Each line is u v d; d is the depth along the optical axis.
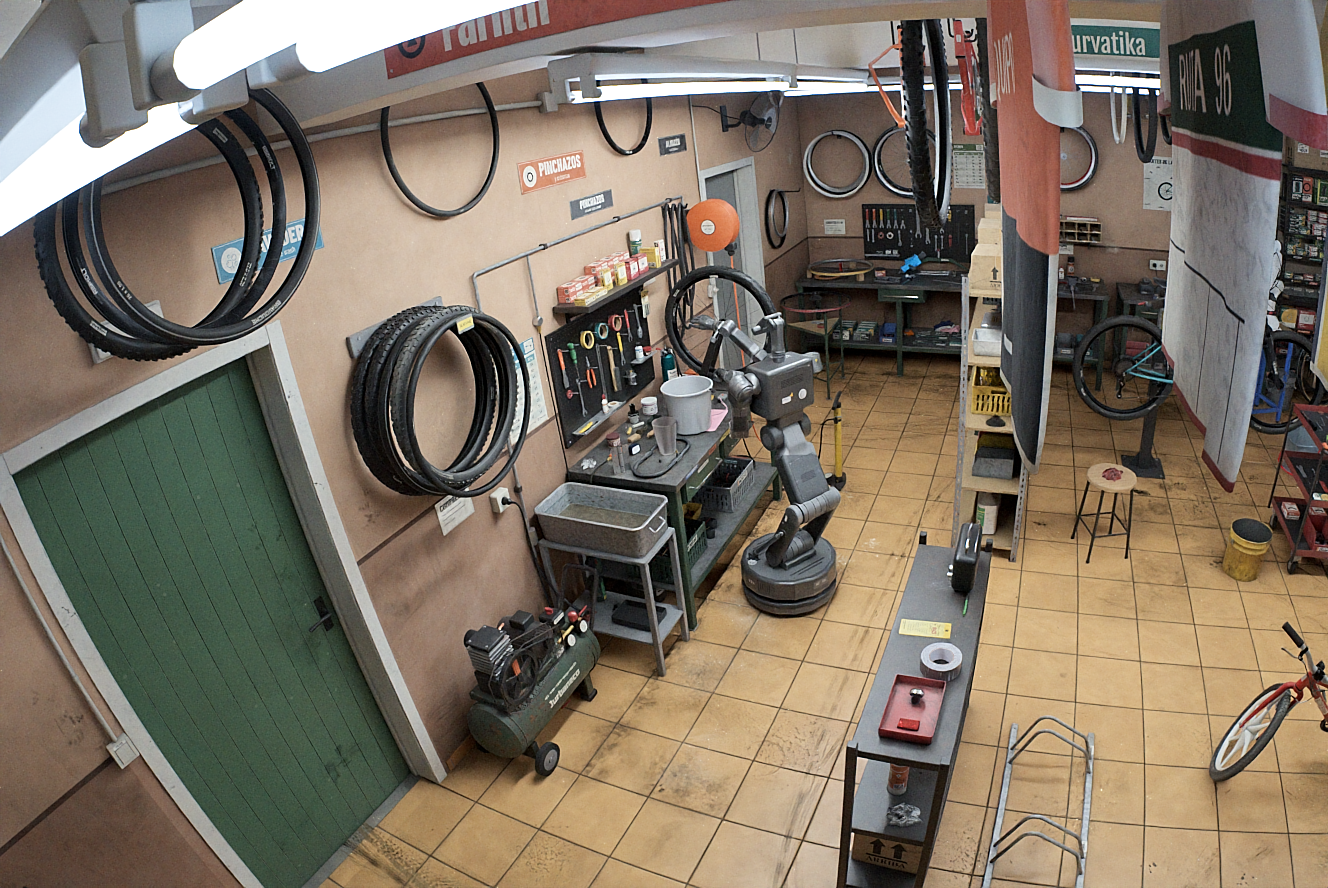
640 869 2.522
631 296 4.198
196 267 1.879
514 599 3.462
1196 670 2.895
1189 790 2.312
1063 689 3.024
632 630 3.588
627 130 4.019
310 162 1.600
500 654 2.817
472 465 2.790
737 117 5.424
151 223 1.718
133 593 1.871
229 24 0.226
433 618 2.957
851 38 3.563
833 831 2.578
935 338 6.740
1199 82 0.575
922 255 6.698
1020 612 3.581
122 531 1.839
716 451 3.905
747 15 1.289
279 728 2.393
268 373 2.219
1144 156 3.662
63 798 1.452
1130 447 4.962
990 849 2.331
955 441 5.446
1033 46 0.484
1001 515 4.269
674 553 3.548
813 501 3.577
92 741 1.572
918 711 2.029
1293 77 0.355
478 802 2.887
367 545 2.612
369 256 2.508
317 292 2.316
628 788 2.915
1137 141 3.913
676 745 3.122
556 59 1.526
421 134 2.652
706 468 3.805
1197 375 0.664
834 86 3.303
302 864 2.437
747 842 2.590
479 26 1.533
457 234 2.913
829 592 3.855
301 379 2.292
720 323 3.985
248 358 2.225
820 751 2.979
